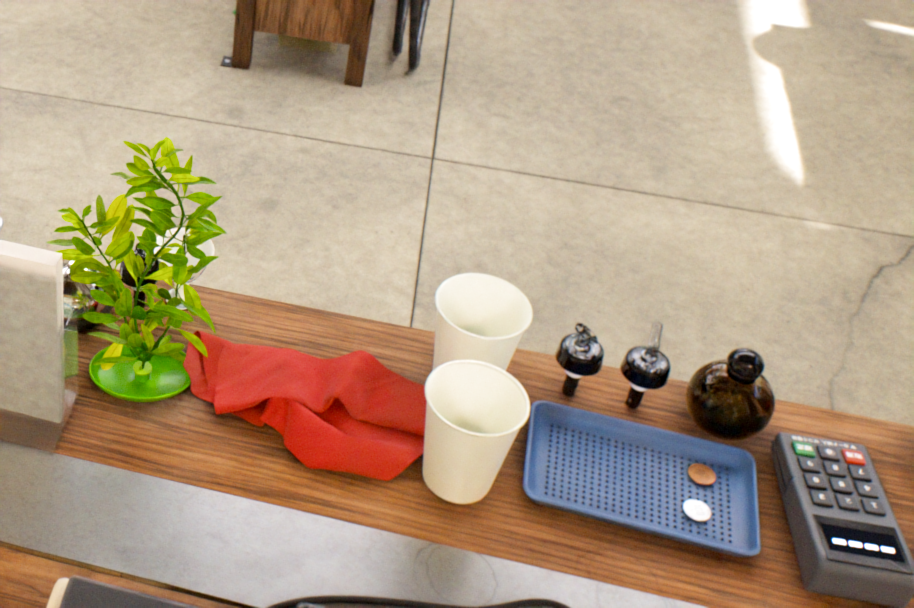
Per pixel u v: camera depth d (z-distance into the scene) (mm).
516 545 1181
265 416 1282
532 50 3406
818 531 1136
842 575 1108
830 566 1109
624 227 2856
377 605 1136
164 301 1437
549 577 1154
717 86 3260
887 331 2595
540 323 2636
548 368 1346
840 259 2761
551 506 1203
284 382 1299
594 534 1188
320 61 3389
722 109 3185
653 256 2782
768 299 2673
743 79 3281
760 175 2984
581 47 3411
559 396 1317
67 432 1296
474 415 1235
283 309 1423
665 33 3453
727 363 1237
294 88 3297
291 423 1270
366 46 3219
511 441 1166
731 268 2747
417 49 3380
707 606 1129
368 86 3296
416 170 3029
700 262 2764
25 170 3064
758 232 2833
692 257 2776
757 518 1178
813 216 2870
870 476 1188
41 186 3016
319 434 1254
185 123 3193
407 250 2815
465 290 1307
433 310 2672
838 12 3513
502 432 1213
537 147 3085
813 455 1212
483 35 3467
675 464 1242
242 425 1297
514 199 2939
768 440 1267
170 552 1184
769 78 3282
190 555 1181
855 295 2676
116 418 1308
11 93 3310
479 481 1192
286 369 1318
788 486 1202
